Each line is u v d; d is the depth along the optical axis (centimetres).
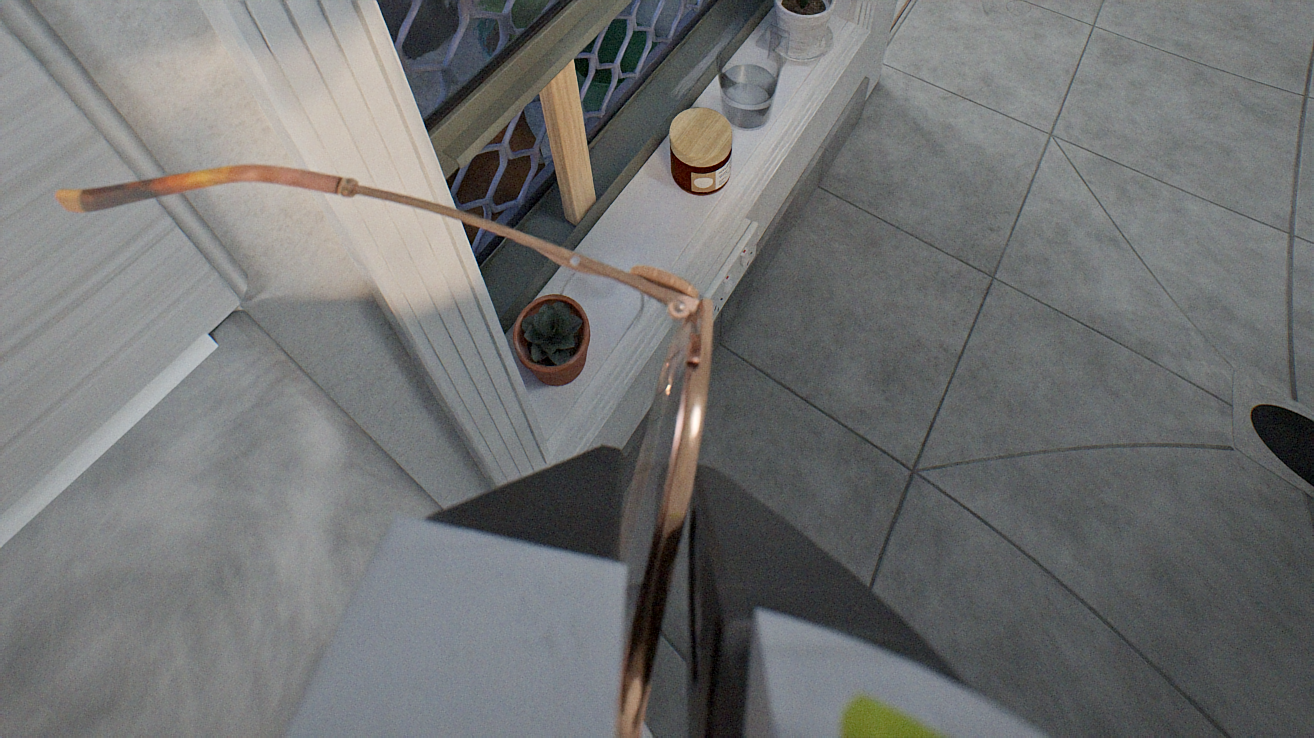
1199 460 91.1
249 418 26.6
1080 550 85.2
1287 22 138.7
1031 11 145.1
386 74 31.6
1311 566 86.7
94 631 23.4
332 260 34.4
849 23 99.8
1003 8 146.2
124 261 24.7
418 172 35.4
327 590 23.0
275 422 26.5
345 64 29.3
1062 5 145.7
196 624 23.0
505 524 9.1
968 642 80.5
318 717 5.5
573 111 68.6
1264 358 98.6
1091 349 99.2
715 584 8.9
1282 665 82.3
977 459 90.9
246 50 24.7
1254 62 132.3
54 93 21.0
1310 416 94.9
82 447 26.2
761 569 9.2
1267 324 101.4
